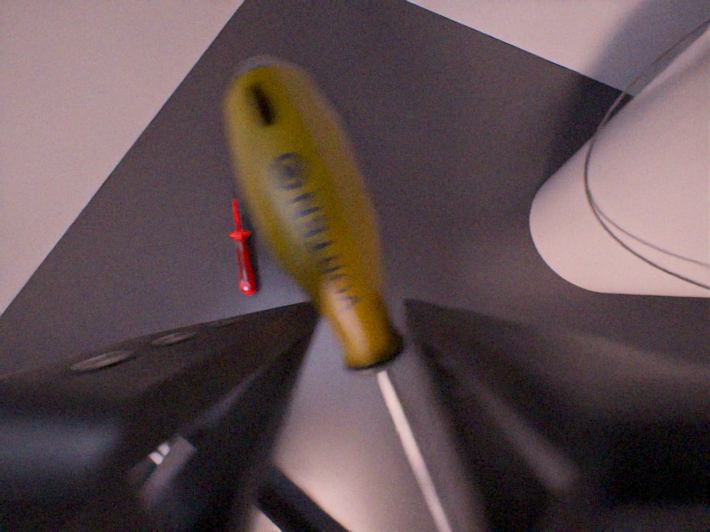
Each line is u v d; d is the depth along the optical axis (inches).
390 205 16.79
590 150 10.64
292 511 14.69
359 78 18.49
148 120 19.83
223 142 18.97
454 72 17.72
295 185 2.56
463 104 17.29
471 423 2.36
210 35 20.16
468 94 17.35
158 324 17.36
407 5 18.97
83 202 19.25
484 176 16.38
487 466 2.07
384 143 17.50
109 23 15.42
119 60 16.66
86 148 17.69
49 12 13.46
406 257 16.16
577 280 14.02
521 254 15.41
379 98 18.07
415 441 3.73
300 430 15.30
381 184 17.08
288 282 16.78
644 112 8.22
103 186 19.58
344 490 14.55
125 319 17.69
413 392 14.92
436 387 2.67
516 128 16.62
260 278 17.04
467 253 15.77
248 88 2.55
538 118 16.56
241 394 2.66
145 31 16.93
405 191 16.82
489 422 2.37
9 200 16.00
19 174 15.75
